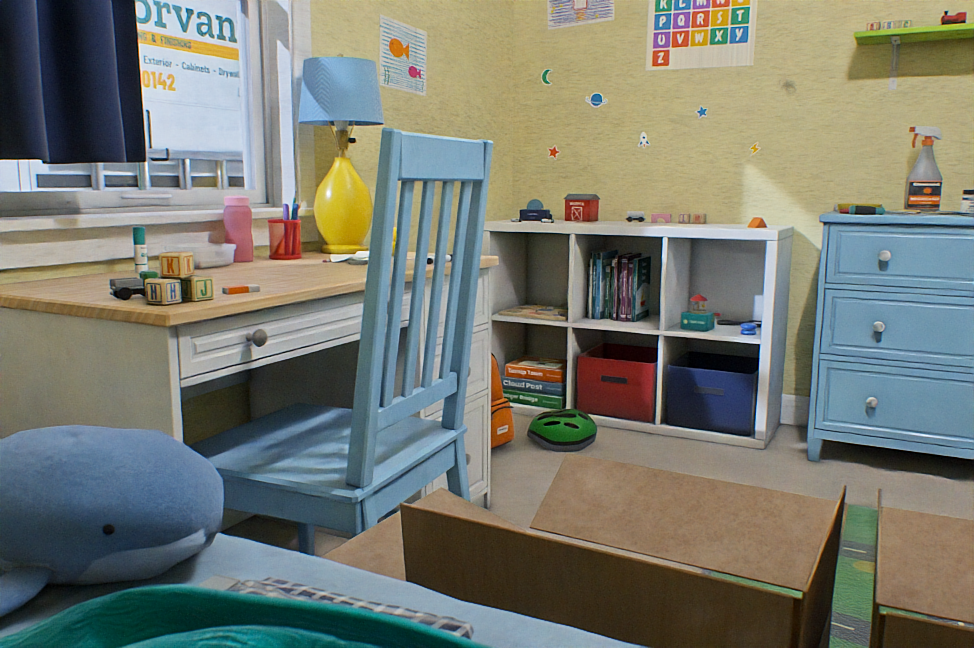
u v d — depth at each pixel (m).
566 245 3.402
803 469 2.609
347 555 1.153
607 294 3.138
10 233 1.572
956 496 2.388
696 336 2.849
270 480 1.384
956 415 2.468
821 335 2.631
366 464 1.331
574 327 3.087
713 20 3.026
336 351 2.013
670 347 3.004
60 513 0.752
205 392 2.017
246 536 2.099
